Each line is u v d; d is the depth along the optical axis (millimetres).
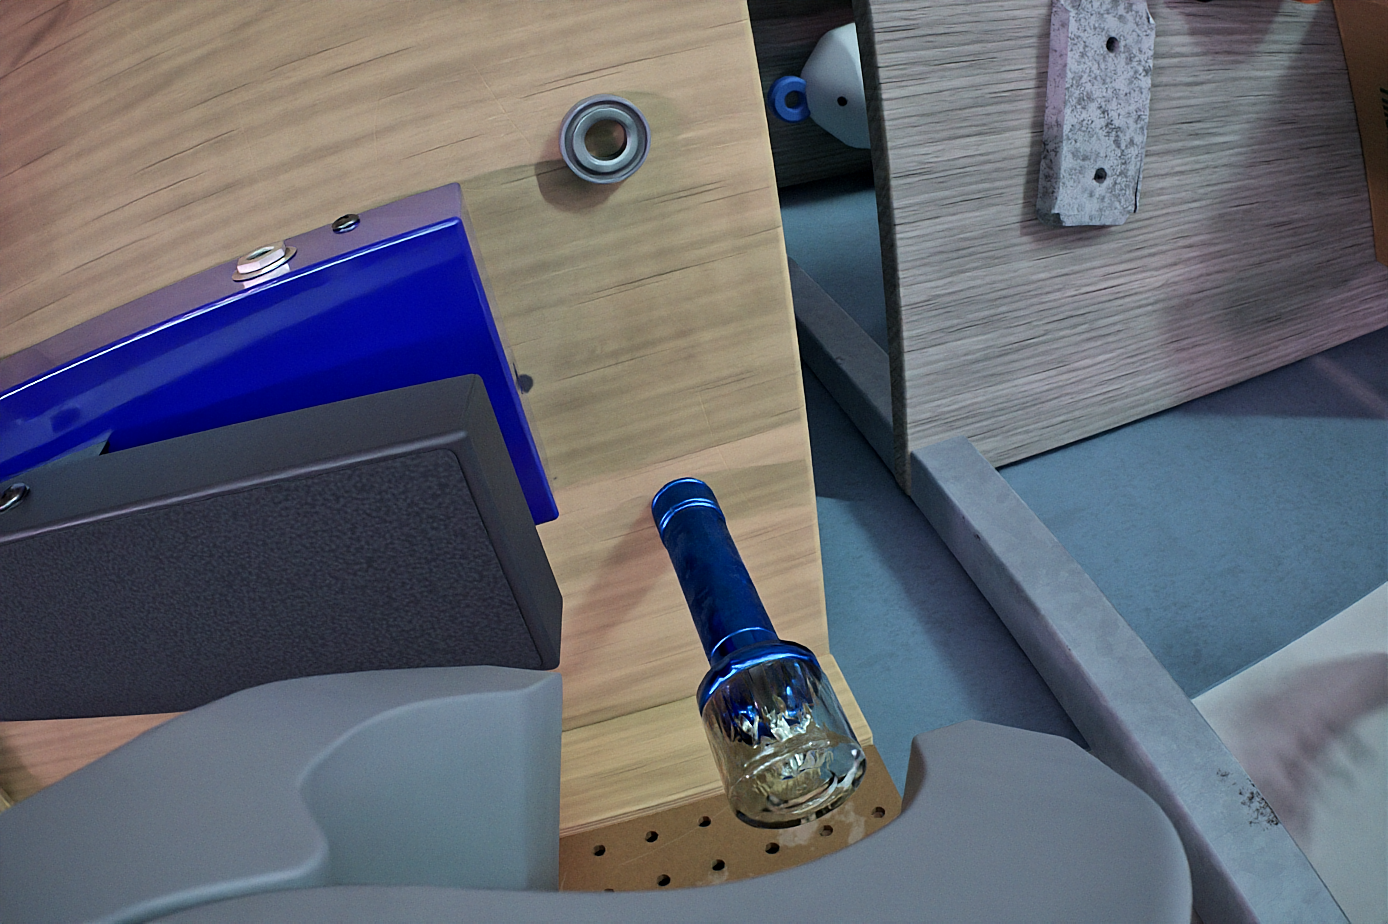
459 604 231
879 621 499
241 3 246
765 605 427
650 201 314
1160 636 437
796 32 1012
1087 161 456
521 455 298
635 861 380
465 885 93
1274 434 549
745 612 307
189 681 248
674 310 339
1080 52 420
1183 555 481
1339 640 395
